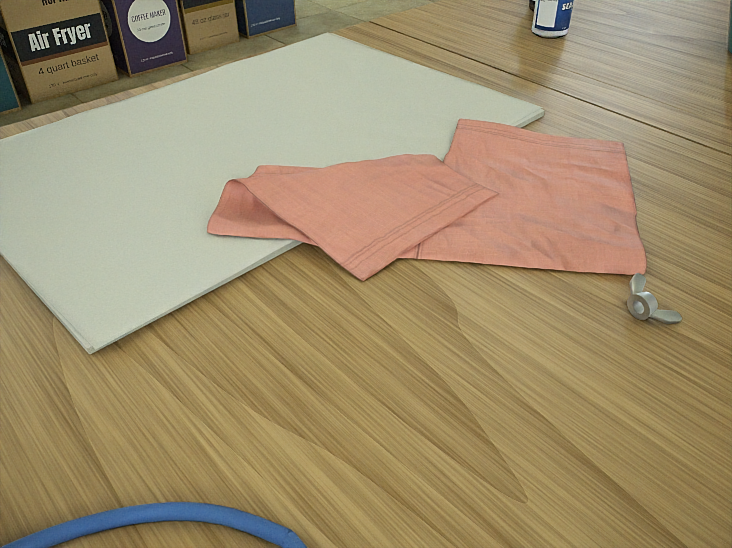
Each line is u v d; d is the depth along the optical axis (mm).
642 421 347
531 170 544
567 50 764
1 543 297
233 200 495
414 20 850
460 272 446
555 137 591
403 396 362
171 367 380
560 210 495
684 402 357
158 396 363
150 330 404
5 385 371
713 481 319
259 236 464
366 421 349
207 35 2846
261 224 470
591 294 427
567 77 703
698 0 905
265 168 539
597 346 390
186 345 394
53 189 521
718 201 511
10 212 496
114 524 299
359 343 394
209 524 304
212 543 296
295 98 650
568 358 383
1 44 2448
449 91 660
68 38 2439
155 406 358
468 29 822
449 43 785
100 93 2535
